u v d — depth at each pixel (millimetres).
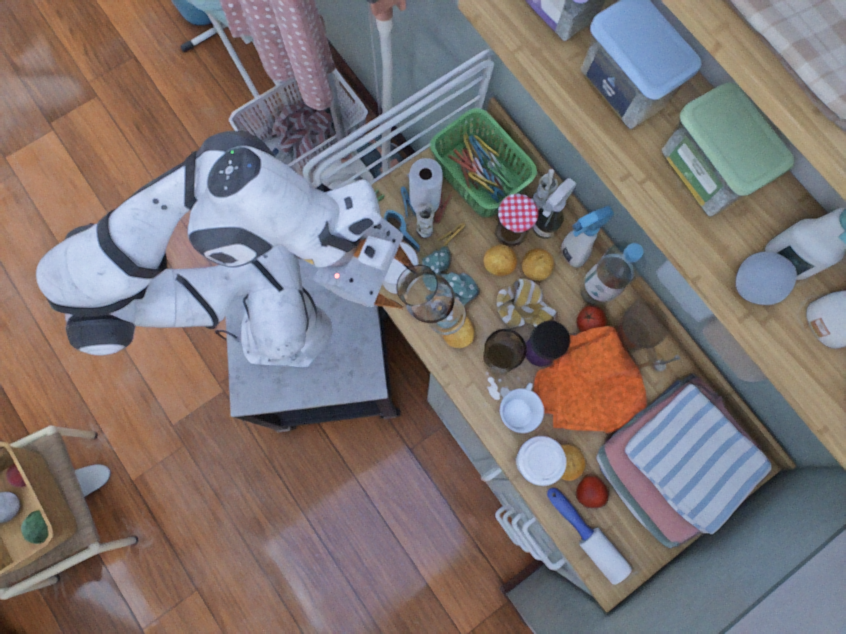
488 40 951
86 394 2215
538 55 935
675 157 866
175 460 2171
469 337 1420
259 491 2153
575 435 1405
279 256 1281
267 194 742
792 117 571
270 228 776
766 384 1278
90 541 1838
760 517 1264
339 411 2001
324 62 1432
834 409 825
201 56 2525
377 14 1107
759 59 584
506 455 1392
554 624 1491
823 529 1056
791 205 889
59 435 1918
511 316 1419
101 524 2119
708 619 1041
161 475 2158
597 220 1260
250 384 1602
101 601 2065
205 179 823
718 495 1278
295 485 2160
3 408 2198
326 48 1401
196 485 2153
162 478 2156
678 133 849
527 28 945
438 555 2118
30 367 2232
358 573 2100
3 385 2216
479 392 1422
